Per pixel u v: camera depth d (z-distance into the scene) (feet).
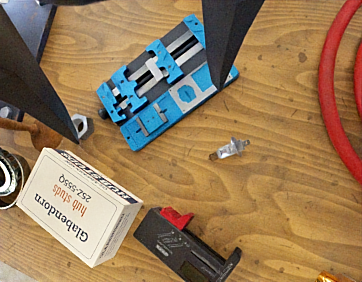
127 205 1.034
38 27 1.402
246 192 1.063
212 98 1.145
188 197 1.121
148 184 1.174
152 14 1.272
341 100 1.011
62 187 1.096
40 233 1.290
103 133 1.262
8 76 0.361
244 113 1.102
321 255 0.965
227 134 1.110
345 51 1.027
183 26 1.181
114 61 1.295
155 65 1.179
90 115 1.293
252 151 1.076
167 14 1.251
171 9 1.248
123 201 1.041
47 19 1.394
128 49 1.282
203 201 1.103
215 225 1.079
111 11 1.336
